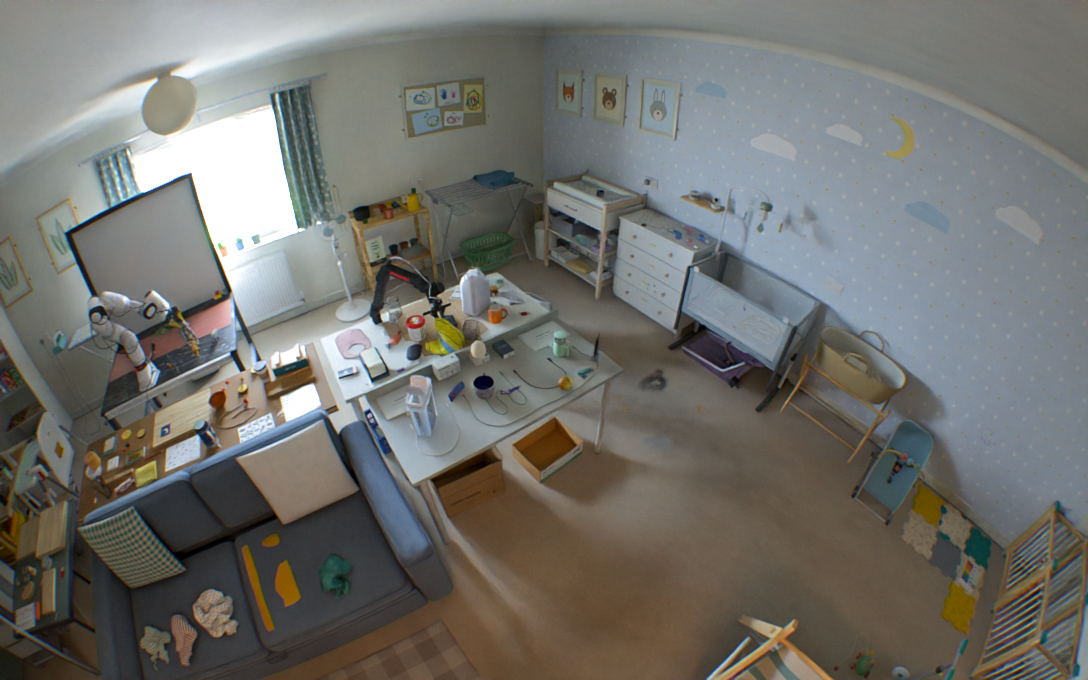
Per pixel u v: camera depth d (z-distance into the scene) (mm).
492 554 2075
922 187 1703
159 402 2723
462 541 2132
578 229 4056
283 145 2912
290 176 3086
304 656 1393
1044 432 1223
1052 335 1129
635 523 2214
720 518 2196
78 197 1881
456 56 3455
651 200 3673
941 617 1324
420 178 3959
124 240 2061
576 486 2429
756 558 1960
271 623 1273
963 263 1615
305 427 1694
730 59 2427
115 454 1516
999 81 552
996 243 1375
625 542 2122
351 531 1693
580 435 2742
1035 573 935
